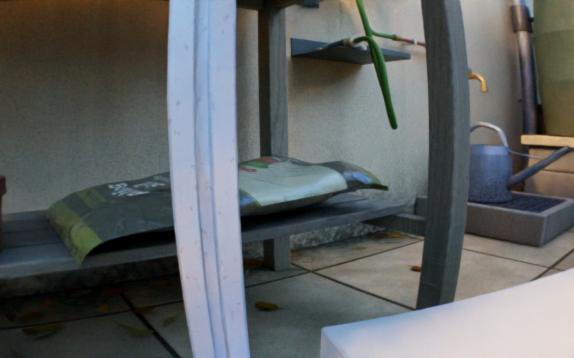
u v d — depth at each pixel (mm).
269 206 503
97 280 835
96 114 794
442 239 581
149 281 885
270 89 883
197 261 262
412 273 917
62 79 740
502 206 1203
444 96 549
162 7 829
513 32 1738
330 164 618
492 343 199
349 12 1126
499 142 1704
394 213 670
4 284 713
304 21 1044
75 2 717
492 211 1151
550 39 1333
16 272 364
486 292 768
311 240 1156
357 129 1196
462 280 848
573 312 218
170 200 466
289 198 518
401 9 1250
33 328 595
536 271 850
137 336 622
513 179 1221
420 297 621
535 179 1487
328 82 1115
